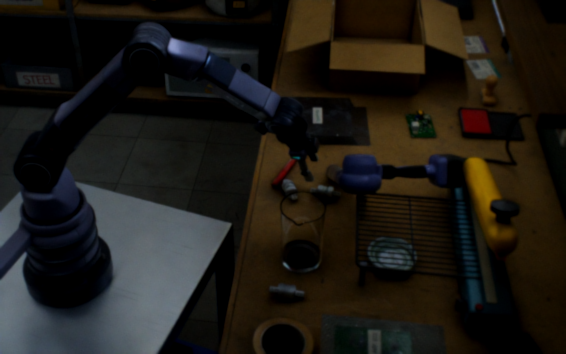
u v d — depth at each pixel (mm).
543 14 956
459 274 1343
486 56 2025
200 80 1243
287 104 1285
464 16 2204
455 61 2011
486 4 2286
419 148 1698
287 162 1680
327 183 1611
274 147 1730
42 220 1455
